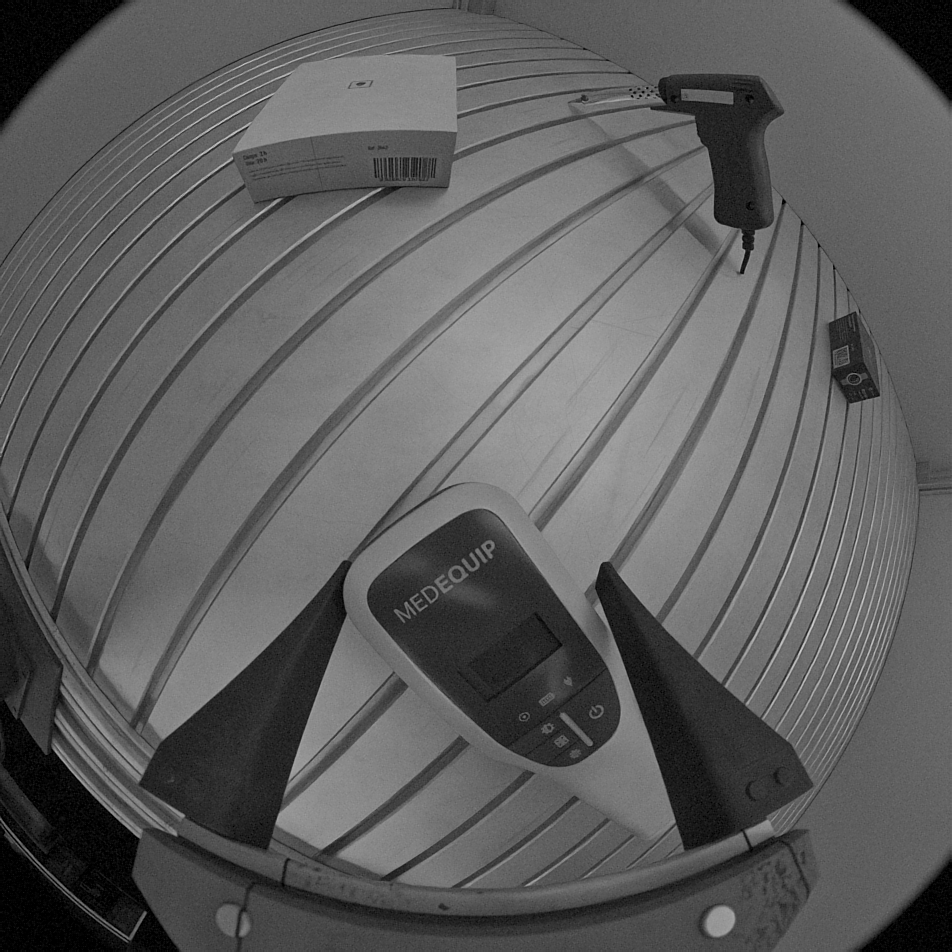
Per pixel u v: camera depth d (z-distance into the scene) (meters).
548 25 0.223
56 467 0.100
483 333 0.159
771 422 0.200
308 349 0.141
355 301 0.147
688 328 0.188
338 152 0.120
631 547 0.169
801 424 0.212
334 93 0.107
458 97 0.176
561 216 0.177
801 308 0.238
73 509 0.103
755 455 0.192
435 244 0.158
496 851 0.136
